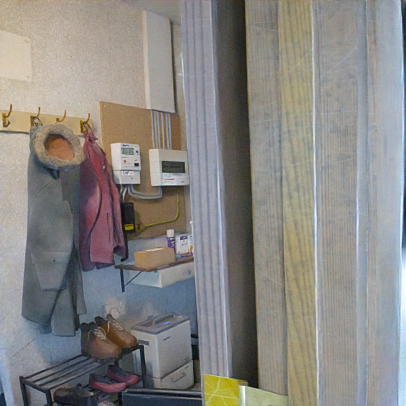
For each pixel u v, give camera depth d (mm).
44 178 1752
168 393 1400
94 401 1892
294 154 342
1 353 1782
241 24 448
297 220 350
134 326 2395
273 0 343
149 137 2501
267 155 369
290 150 344
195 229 427
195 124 409
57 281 1762
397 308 409
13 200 1810
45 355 1983
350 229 340
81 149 1814
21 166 1833
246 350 484
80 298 1868
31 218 1791
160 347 2329
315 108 329
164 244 2684
